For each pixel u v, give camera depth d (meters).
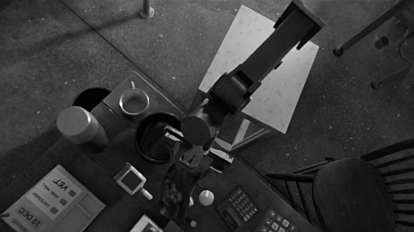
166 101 0.961
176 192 0.655
